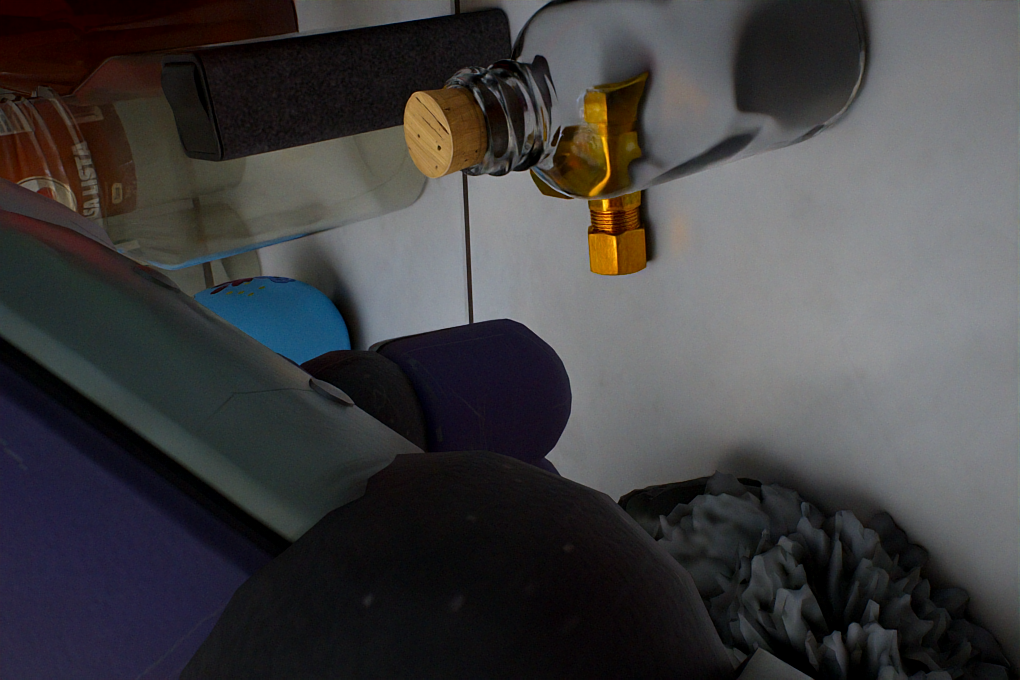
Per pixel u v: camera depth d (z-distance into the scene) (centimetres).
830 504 27.5
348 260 46.0
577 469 36.4
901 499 25.6
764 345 27.7
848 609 24.4
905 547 25.7
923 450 24.7
